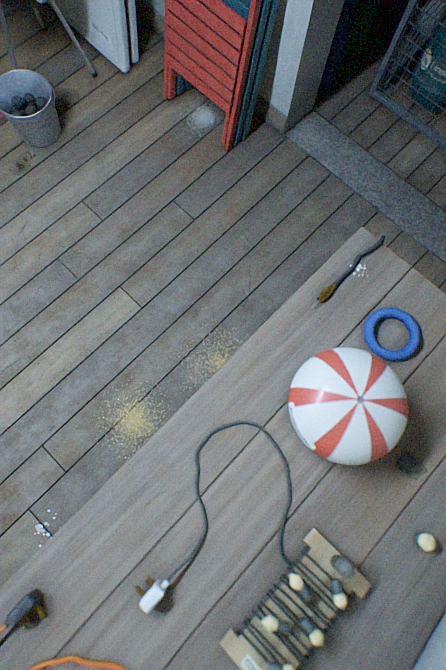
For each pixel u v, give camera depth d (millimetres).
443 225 2039
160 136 2131
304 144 2143
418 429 913
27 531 1617
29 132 1975
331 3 1661
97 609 805
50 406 1749
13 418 1731
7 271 1907
